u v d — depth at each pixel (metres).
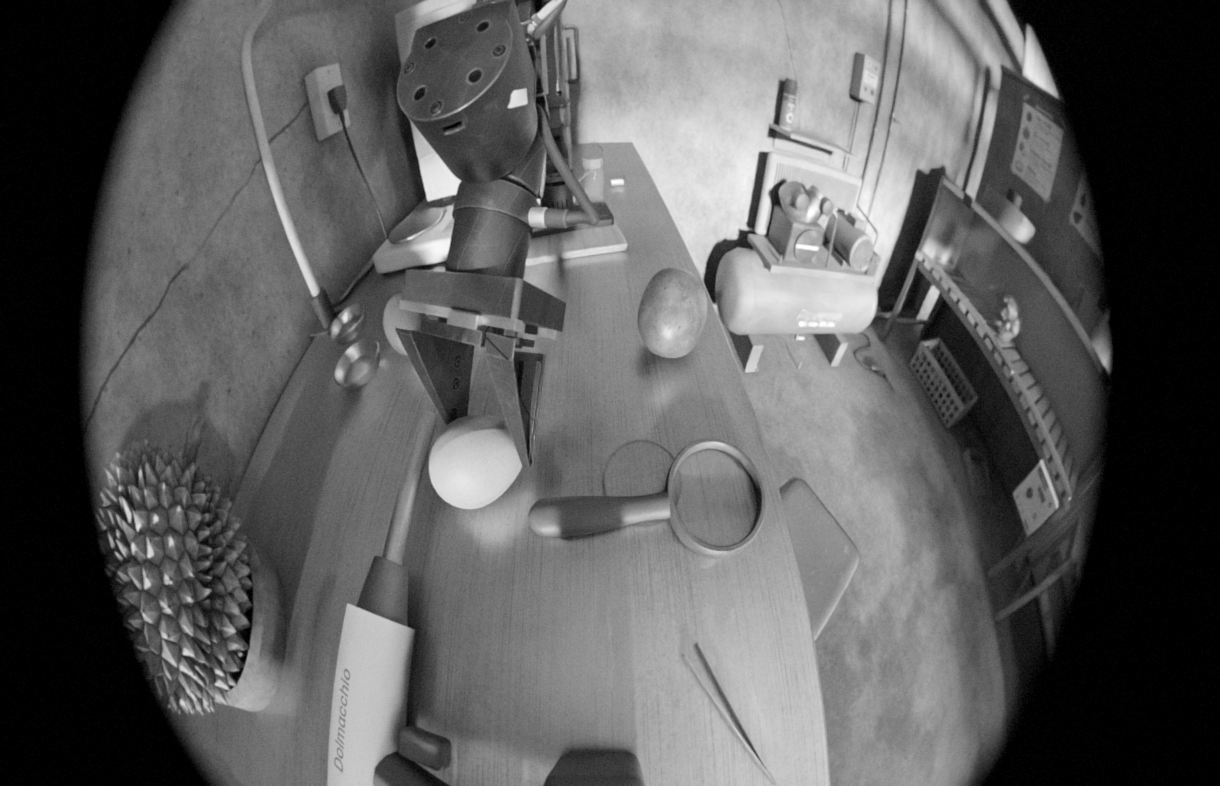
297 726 0.084
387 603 0.143
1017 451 0.604
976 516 0.701
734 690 0.138
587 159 0.558
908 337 1.601
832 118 1.007
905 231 1.293
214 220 0.166
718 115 1.096
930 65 0.613
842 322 1.266
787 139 1.107
